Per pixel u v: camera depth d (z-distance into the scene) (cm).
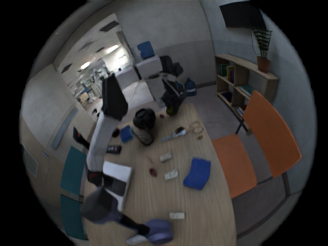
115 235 15.3
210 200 21.5
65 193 64.5
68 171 42.4
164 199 25.8
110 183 29.9
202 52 139.0
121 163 40.2
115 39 283.2
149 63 26.8
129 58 311.2
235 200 57.9
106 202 10.3
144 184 31.1
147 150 41.2
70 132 144.1
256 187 54.6
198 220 18.0
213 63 156.0
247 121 44.0
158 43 122.9
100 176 25.0
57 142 96.8
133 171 36.0
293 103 24.3
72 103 157.7
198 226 16.5
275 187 37.9
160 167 34.3
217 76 130.6
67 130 135.2
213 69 166.6
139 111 46.3
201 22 87.8
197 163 28.7
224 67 110.6
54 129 94.6
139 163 37.9
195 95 184.6
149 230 13.0
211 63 156.3
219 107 144.3
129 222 11.5
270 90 47.0
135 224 12.3
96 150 23.1
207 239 11.7
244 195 56.6
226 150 57.0
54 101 94.0
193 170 27.6
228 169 48.4
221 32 79.7
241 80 89.9
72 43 56.8
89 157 22.4
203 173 26.0
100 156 24.7
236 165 47.8
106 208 9.1
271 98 54.0
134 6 50.6
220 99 156.3
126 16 66.3
